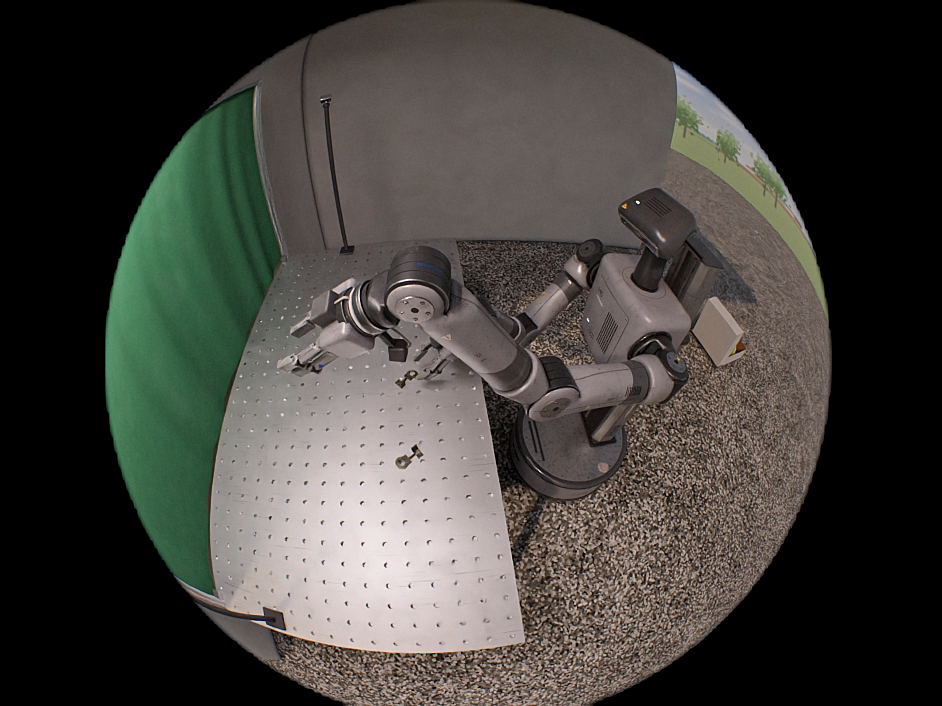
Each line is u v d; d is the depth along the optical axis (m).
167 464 0.490
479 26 1.177
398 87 1.600
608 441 1.323
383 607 0.554
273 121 1.213
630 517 1.349
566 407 0.539
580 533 1.315
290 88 1.220
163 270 0.503
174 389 0.572
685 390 1.834
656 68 1.232
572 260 0.936
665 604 1.011
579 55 1.364
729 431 1.631
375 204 2.352
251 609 0.465
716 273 0.634
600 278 0.821
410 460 0.781
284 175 1.584
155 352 0.489
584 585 1.151
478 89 1.681
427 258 0.322
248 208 0.941
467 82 1.627
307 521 0.664
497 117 1.876
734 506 1.300
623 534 1.297
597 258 0.863
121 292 0.295
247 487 0.691
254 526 0.628
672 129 1.801
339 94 1.544
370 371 0.951
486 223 2.615
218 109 0.428
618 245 2.862
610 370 0.579
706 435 1.623
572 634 0.991
